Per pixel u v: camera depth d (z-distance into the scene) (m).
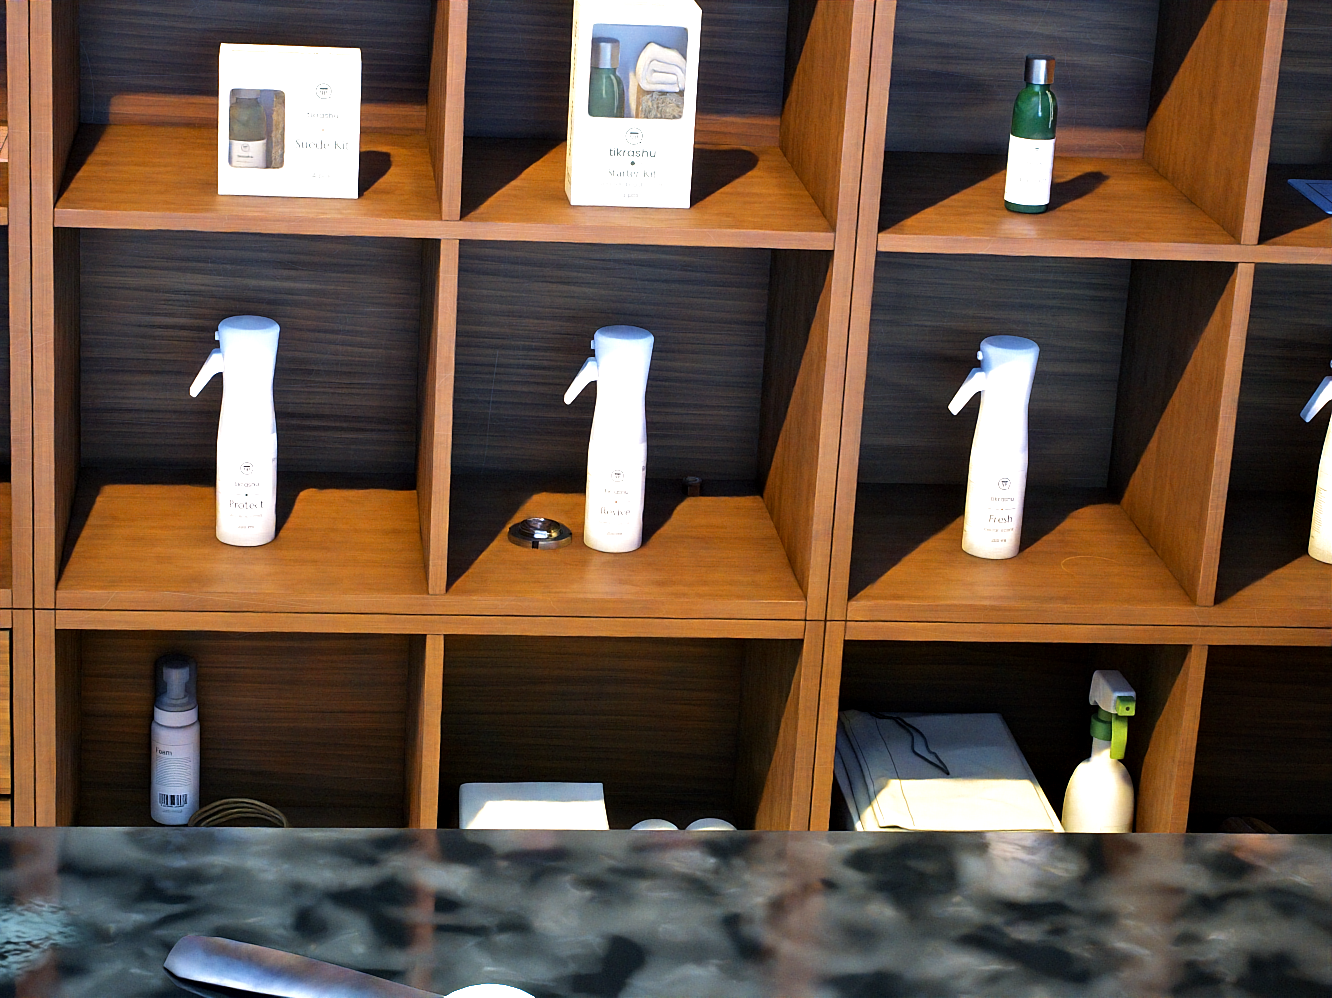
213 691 3.132
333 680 3.143
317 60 2.667
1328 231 2.811
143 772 3.152
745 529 2.981
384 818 3.169
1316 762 3.299
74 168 2.755
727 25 2.971
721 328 3.068
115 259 2.978
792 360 2.910
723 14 2.967
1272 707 3.272
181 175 2.754
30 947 1.489
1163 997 1.509
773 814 2.969
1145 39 3.021
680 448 3.104
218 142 2.681
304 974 1.453
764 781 3.027
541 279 3.031
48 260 2.626
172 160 2.807
